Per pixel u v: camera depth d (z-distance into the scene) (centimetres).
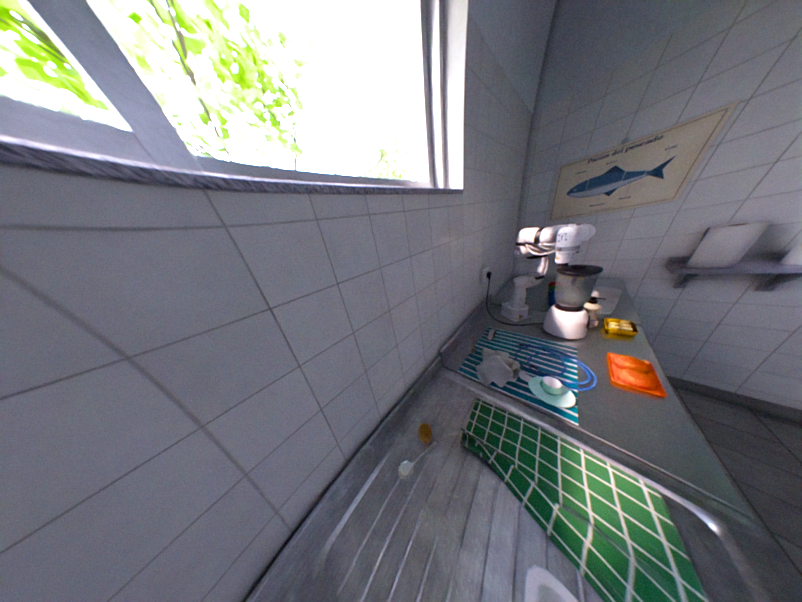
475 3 67.6
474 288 115.7
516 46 98.5
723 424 134.6
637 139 123.0
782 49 102.1
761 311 124.6
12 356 21.3
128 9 143.1
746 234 109.4
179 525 31.6
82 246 22.1
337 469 53.1
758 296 123.0
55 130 25.7
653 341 151.6
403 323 66.0
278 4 173.6
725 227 111.8
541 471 51.7
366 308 51.9
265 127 191.9
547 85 136.7
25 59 168.0
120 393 25.1
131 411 25.9
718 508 46.4
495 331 106.8
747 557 42.1
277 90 199.2
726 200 116.3
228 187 28.0
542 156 148.5
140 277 24.4
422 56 70.2
